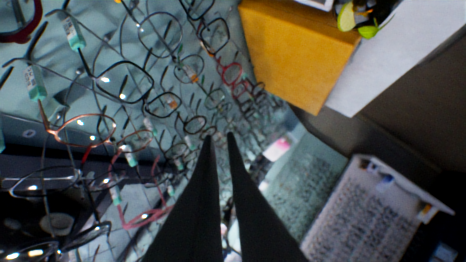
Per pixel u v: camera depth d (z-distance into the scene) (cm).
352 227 196.6
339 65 44.8
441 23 32.0
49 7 22.2
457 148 171.8
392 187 202.0
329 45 41.3
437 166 216.3
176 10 35.8
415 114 166.0
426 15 32.3
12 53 21.7
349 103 69.5
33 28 12.7
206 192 7.8
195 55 26.0
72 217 171.3
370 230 185.5
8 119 24.5
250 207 6.6
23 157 25.9
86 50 27.4
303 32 42.5
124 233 71.7
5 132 24.9
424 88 137.6
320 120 211.1
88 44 27.3
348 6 27.5
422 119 166.2
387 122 200.9
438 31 33.3
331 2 37.2
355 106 68.9
